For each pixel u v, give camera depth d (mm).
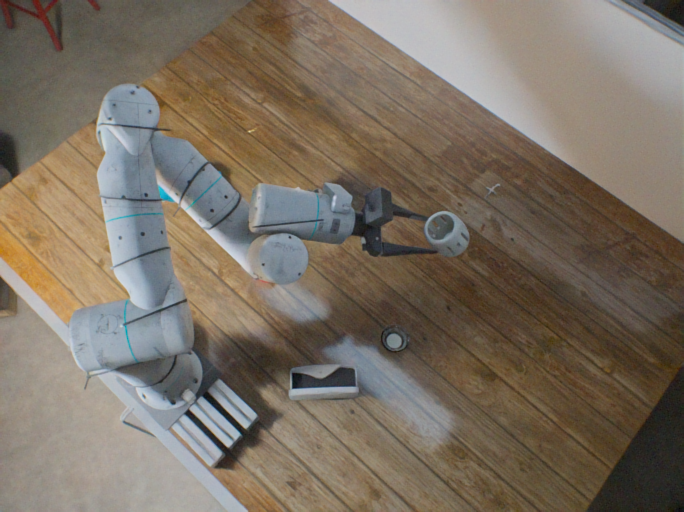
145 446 2181
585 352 1526
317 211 1152
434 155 1758
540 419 1456
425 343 1526
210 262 1603
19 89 2816
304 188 1702
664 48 1290
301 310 1555
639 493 2155
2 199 1666
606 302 1583
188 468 1395
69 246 1613
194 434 1385
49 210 1655
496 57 1652
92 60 2896
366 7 1888
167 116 1792
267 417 1443
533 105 1684
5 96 2798
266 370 1489
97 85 2836
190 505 2105
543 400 1475
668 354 1529
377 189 1165
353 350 1515
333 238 1185
